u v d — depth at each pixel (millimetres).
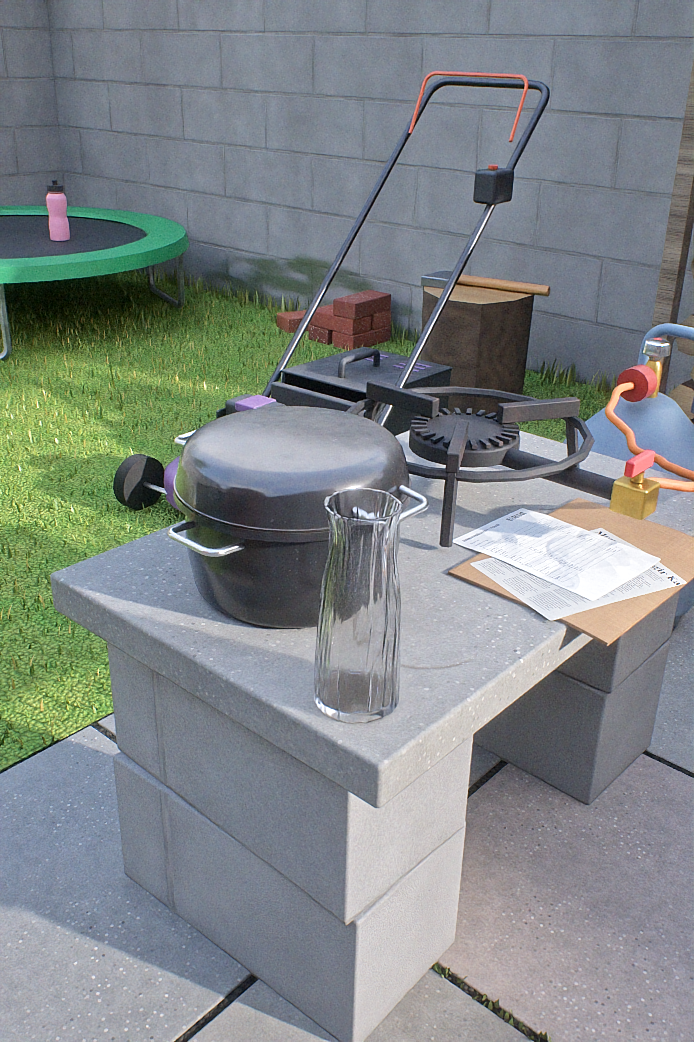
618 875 1331
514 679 995
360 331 3604
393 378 2486
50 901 1265
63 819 1399
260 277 4187
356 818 945
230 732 1036
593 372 3280
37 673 1721
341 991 1061
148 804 1206
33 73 4612
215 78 4002
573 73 3009
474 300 2827
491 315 2821
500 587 1121
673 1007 1148
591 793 1446
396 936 1083
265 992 1151
